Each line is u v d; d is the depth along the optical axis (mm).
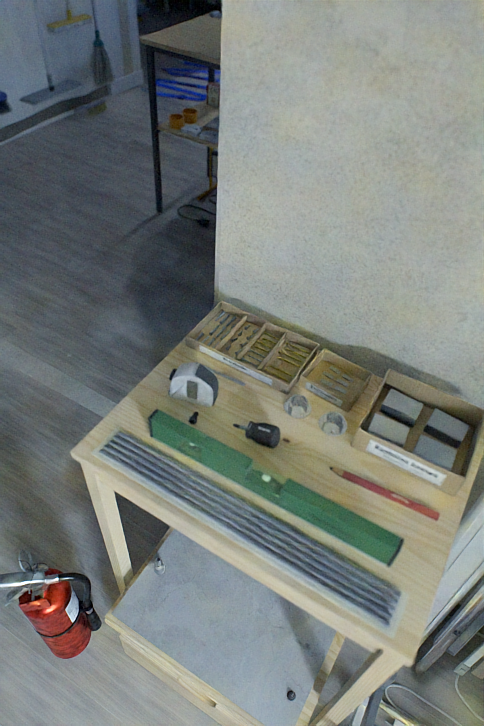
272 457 817
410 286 835
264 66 740
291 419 870
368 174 758
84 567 1422
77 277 2262
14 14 2787
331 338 994
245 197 897
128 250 2419
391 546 674
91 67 3314
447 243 760
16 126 3079
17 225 2499
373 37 647
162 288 2248
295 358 956
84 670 1256
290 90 742
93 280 2255
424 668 1264
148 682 1247
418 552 726
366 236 822
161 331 2067
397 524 752
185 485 766
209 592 1126
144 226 2561
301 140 780
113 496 935
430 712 1241
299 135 776
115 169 2929
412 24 617
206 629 1075
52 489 1573
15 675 1240
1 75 2867
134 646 1175
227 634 1071
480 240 732
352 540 710
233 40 741
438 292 816
